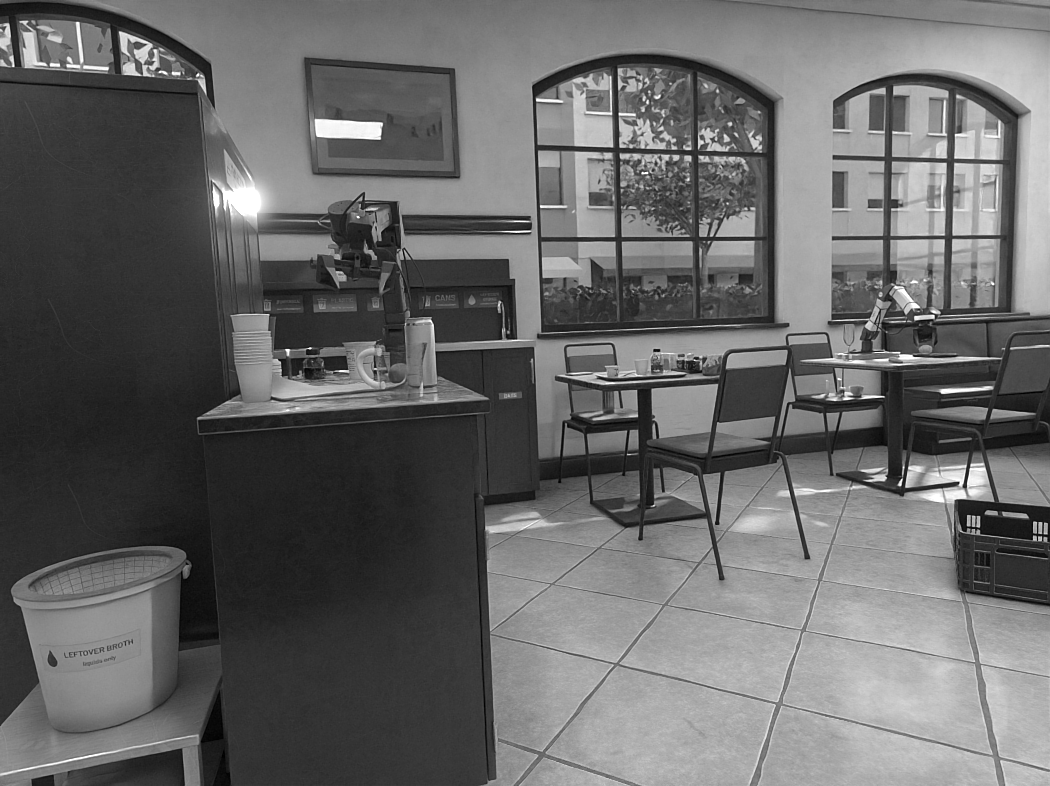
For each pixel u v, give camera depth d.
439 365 3.491
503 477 3.637
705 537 3.003
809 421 4.789
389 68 3.786
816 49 4.563
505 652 2.011
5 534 1.402
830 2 4.540
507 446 3.629
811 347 4.532
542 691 1.790
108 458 1.442
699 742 1.551
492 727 1.301
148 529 1.474
